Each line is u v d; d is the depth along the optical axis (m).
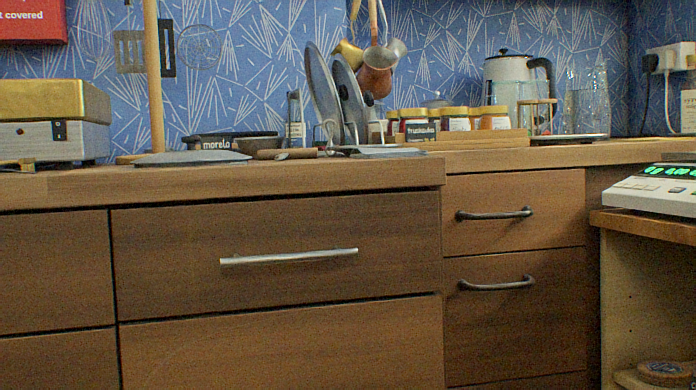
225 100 1.349
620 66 1.906
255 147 1.106
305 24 1.375
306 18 1.374
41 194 0.772
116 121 1.304
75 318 0.792
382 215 0.870
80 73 1.283
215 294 0.828
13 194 0.765
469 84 1.806
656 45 1.789
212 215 0.820
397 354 0.889
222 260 0.785
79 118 0.907
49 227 0.779
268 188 0.832
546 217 1.202
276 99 1.372
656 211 1.049
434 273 0.892
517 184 1.184
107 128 1.178
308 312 0.857
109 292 0.799
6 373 0.779
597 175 1.242
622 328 1.227
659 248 1.232
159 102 1.107
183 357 0.825
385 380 0.887
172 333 0.819
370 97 1.177
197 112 1.338
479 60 1.807
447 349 1.176
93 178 0.784
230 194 0.822
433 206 0.885
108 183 0.788
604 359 1.230
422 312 0.892
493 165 1.169
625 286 1.222
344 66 1.124
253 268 0.837
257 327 0.843
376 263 0.873
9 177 0.764
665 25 1.751
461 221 1.165
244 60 1.352
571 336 1.231
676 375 1.140
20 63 1.258
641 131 1.754
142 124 1.316
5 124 0.888
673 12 1.719
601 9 1.880
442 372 0.905
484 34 1.805
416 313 0.891
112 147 1.306
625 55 1.907
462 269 1.172
